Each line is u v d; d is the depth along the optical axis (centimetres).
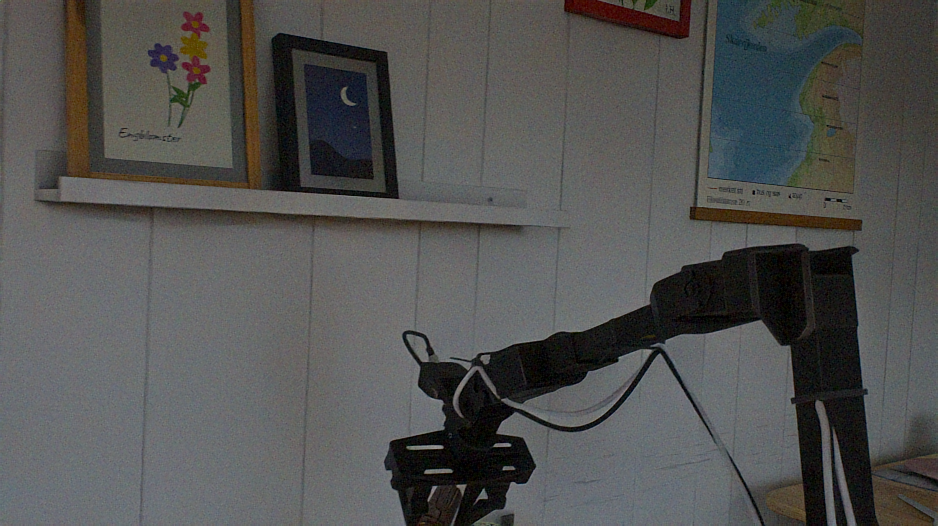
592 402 148.3
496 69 132.4
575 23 140.9
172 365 106.8
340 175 112.2
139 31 98.8
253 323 112.4
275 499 115.7
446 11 126.5
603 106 145.6
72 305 99.8
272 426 114.8
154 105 98.8
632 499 155.5
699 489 166.0
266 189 111.1
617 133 147.8
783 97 172.2
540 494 142.8
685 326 64.7
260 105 111.2
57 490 100.1
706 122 159.4
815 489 56.2
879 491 170.4
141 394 104.8
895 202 200.0
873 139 193.2
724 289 58.8
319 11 115.1
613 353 74.4
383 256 123.0
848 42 183.9
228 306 110.4
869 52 190.2
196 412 108.8
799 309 56.8
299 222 115.3
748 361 172.3
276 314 114.2
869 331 197.0
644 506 157.4
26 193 96.3
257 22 110.3
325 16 115.6
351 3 117.7
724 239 165.8
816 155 179.6
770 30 168.6
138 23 98.9
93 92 95.1
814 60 177.3
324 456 119.5
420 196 124.5
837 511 53.8
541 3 136.6
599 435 149.8
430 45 125.3
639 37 149.5
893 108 197.1
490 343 134.9
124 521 104.6
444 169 128.0
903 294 204.5
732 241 167.2
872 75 191.4
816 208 180.7
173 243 105.9
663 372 158.2
